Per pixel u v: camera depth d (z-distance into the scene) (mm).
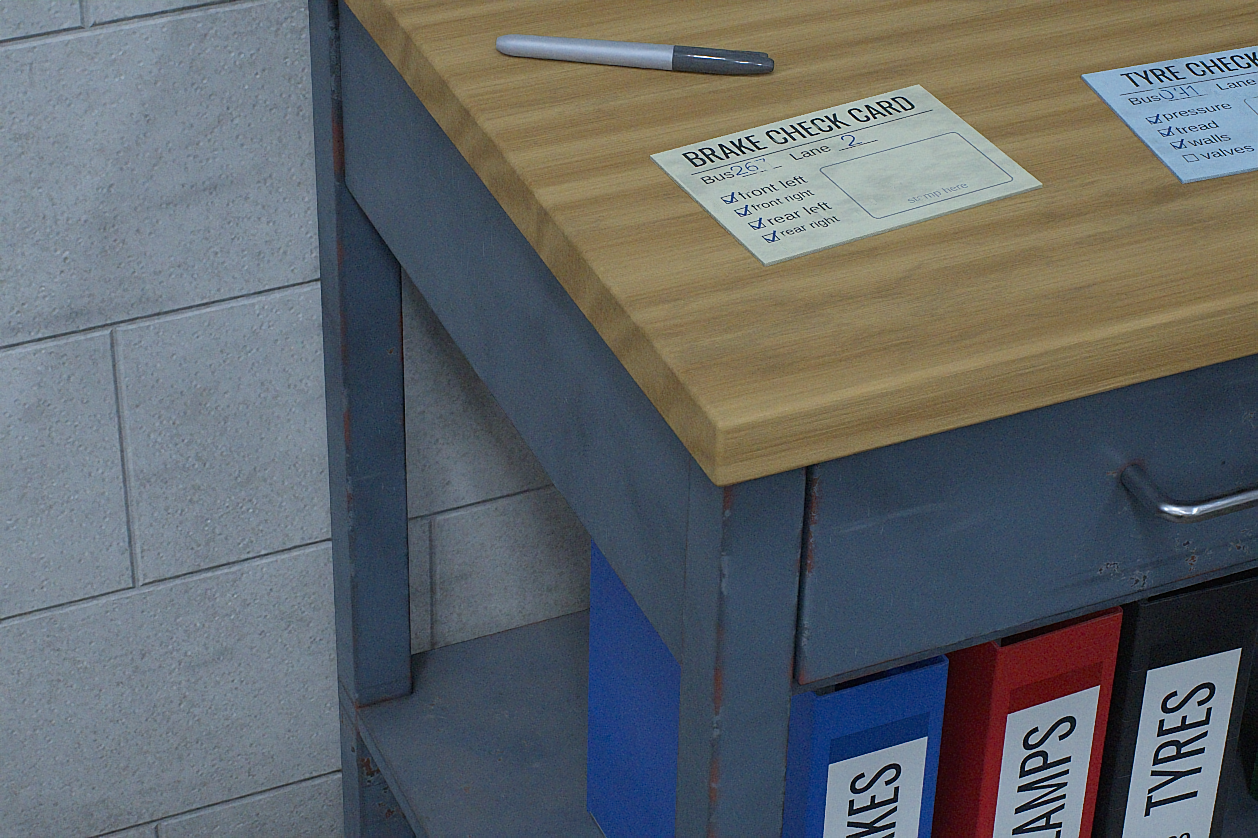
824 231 1405
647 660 1801
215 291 1906
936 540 1421
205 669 2068
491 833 1954
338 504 1972
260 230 1896
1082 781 1702
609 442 1490
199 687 2075
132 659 2038
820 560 1397
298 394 1975
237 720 2104
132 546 1987
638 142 1471
